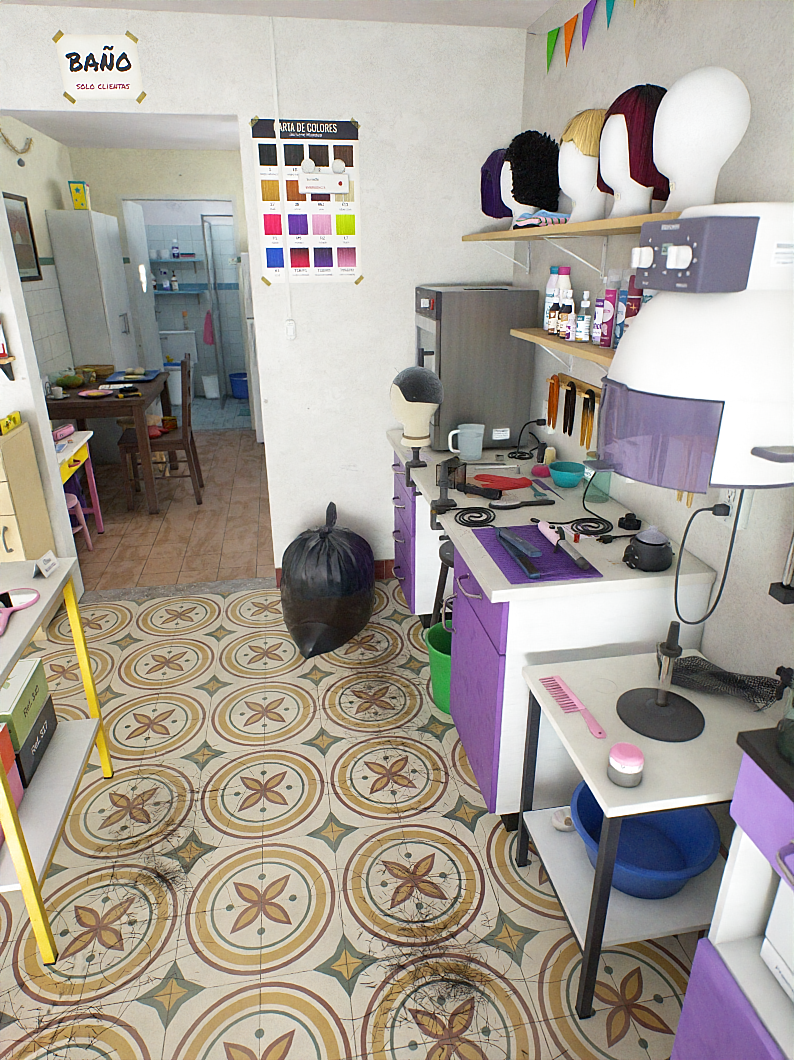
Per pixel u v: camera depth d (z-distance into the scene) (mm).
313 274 2856
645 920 1460
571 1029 1443
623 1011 1477
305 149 2677
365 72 2614
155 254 7342
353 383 3059
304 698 2532
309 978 1549
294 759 2225
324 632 2808
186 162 5561
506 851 1875
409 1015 1472
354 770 2175
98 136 4920
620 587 1659
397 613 3132
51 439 3041
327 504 3257
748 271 1011
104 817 1999
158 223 7352
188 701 2520
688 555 1784
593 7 2081
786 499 1445
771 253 999
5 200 4006
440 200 2832
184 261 7532
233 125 4545
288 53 2549
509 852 1872
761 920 1157
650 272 1130
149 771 2177
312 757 2233
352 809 2021
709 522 1716
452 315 2524
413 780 2132
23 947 1623
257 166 2671
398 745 2285
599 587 1649
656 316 1094
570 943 1623
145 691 2579
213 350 7938
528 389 2684
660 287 1104
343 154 2706
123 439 4351
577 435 2453
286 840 1915
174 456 5234
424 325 2719
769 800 967
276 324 2908
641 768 1243
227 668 2721
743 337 1004
